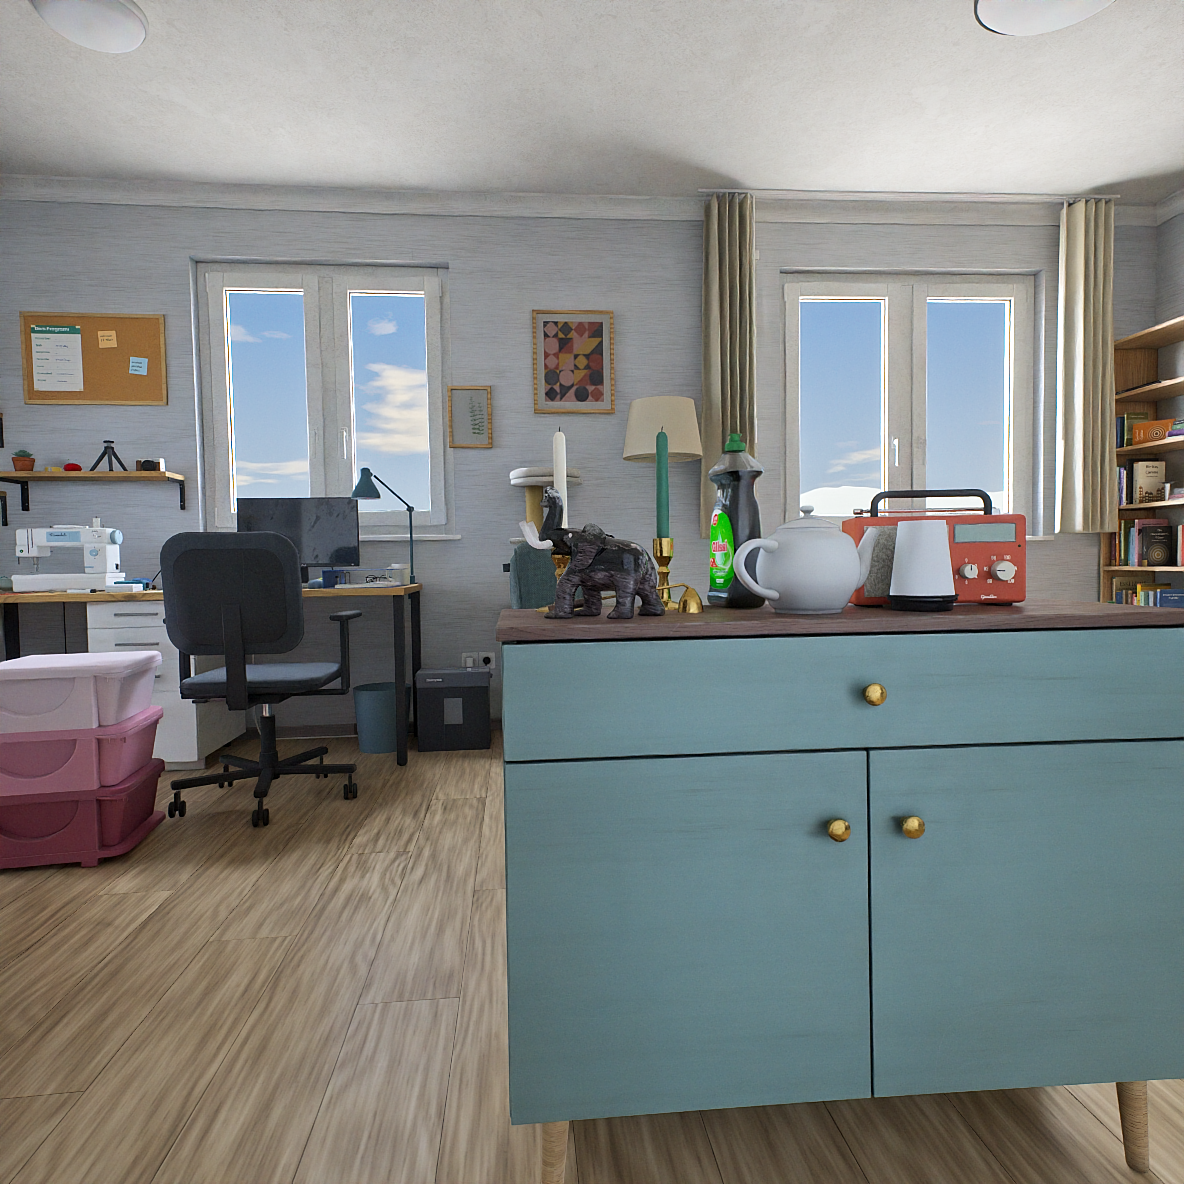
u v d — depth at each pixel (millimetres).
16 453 3562
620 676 944
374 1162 1116
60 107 3065
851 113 3168
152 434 3734
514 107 3078
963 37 2731
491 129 3229
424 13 2557
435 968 1633
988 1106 1211
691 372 3955
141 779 2373
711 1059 969
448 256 3830
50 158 3439
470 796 2816
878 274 4108
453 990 1548
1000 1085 1004
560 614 1052
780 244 3975
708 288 3826
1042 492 4144
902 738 978
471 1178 1083
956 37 2730
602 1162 1107
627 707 946
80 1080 1312
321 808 2713
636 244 3910
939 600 1058
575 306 3893
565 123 3194
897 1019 989
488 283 3851
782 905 971
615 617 1028
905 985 988
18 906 1988
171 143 3318
